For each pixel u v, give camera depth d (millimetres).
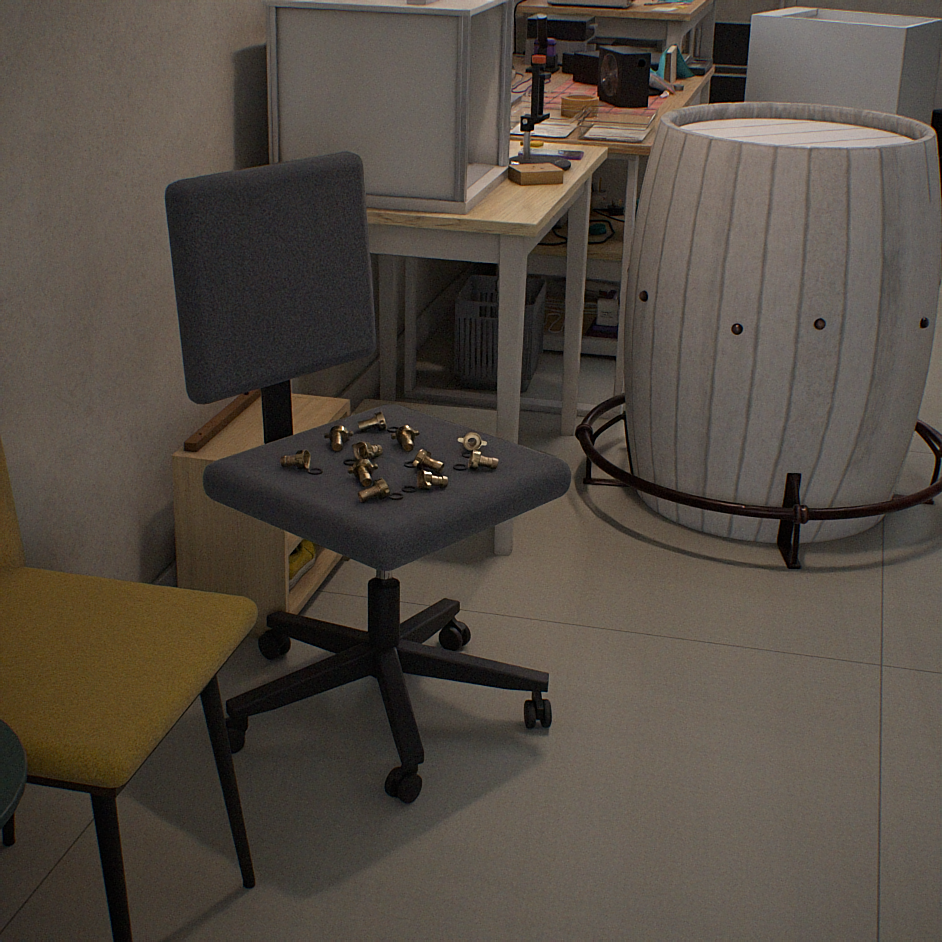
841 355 3341
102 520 2835
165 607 2168
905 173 3292
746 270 3305
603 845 2472
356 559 2425
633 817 2545
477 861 2426
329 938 2250
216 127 3142
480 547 3492
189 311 2573
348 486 2543
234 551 3019
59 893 2330
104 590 2212
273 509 2522
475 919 2297
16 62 2376
